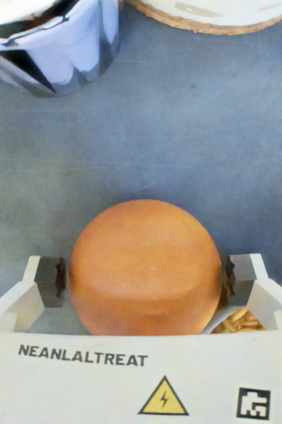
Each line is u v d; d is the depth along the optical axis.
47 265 0.150
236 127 0.214
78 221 0.215
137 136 0.213
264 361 0.104
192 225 0.158
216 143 0.215
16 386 0.097
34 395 0.095
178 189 0.216
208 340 0.112
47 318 0.219
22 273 0.217
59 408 0.093
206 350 0.108
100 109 0.211
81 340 0.112
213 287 0.153
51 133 0.211
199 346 0.110
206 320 0.156
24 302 0.139
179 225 0.153
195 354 0.107
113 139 0.213
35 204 0.214
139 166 0.214
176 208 0.165
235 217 0.218
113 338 0.113
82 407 0.093
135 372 0.103
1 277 0.216
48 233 0.215
